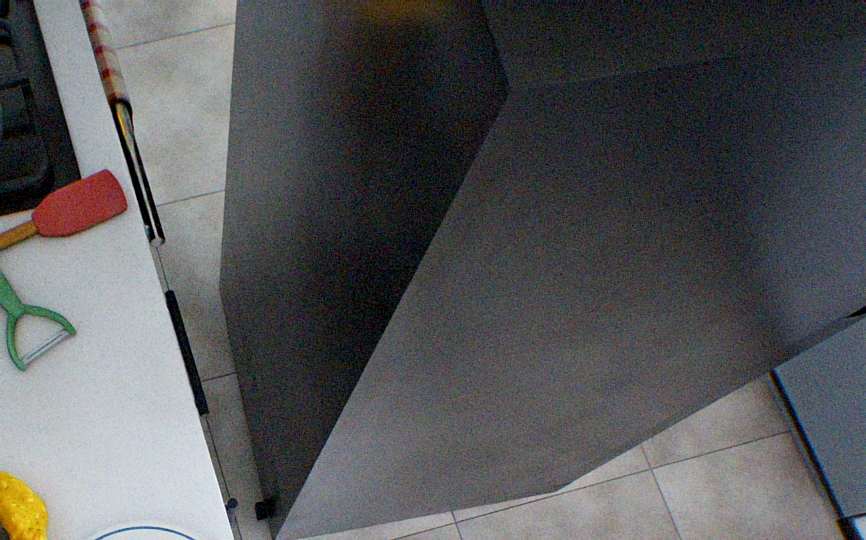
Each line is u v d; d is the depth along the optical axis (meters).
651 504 1.713
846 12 0.428
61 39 0.906
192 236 1.855
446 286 0.627
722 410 1.765
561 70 0.418
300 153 0.867
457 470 1.300
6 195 0.851
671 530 1.699
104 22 1.142
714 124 0.480
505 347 0.785
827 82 0.460
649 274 0.678
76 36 0.907
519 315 0.712
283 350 1.167
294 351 1.089
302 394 1.087
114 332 0.821
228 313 1.714
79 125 0.879
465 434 1.085
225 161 1.903
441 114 0.502
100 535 0.750
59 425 0.796
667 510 1.710
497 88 0.428
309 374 1.020
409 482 1.321
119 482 0.783
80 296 0.830
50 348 0.816
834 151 0.537
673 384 1.036
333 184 0.764
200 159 1.904
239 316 1.556
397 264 0.629
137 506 0.777
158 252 1.846
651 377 0.985
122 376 0.809
